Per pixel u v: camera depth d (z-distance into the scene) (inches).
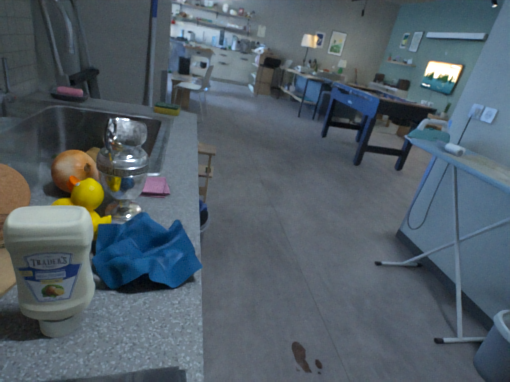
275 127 208.99
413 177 166.27
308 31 365.63
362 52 387.15
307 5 352.89
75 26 61.02
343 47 379.68
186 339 14.49
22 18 41.32
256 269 75.24
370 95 156.37
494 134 73.75
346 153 184.06
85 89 64.25
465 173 80.35
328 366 55.35
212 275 70.53
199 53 267.81
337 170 153.07
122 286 16.59
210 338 55.94
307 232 95.14
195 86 189.03
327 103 250.07
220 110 223.90
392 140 242.99
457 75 278.84
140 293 16.39
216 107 230.39
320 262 82.64
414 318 70.33
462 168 62.27
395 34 374.56
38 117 38.70
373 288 77.10
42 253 11.40
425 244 91.11
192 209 24.97
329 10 359.04
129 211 22.21
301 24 360.92
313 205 112.81
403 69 354.90
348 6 360.44
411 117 155.30
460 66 276.58
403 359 59.72
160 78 69.46
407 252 95.63
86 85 64.06
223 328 58.36
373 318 67.94
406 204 130.34
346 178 145.16
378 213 117.12
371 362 57.77
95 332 13.95
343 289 74.66
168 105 49.52
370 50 387.66
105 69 66.84
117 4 61.93
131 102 70.76
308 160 158.63
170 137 39.72
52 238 11.19
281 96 344.02
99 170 20.05
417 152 221.74
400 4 367.07
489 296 71.50
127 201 21.60
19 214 11.35
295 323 62.65
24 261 11.39
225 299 64.86
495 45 75.47
